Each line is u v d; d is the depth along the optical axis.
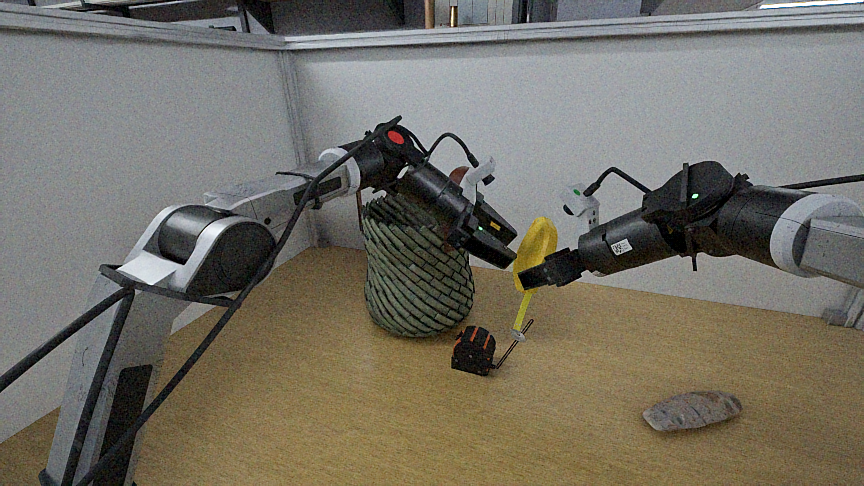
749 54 0.726
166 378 0.717
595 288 0.995
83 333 0.269
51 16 0.565
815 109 0.726
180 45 0.779
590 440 0.582
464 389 0.681
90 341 0.262
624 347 0.779
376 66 0.982
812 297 0.853
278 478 0.534
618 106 0.834
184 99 0.801
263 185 0.349
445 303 0.768
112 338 0.245
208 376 0.720
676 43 0.757
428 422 0.617
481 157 0.983
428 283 0.756
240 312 0.917
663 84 0.791
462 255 0.779
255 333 0.840
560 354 0.762
